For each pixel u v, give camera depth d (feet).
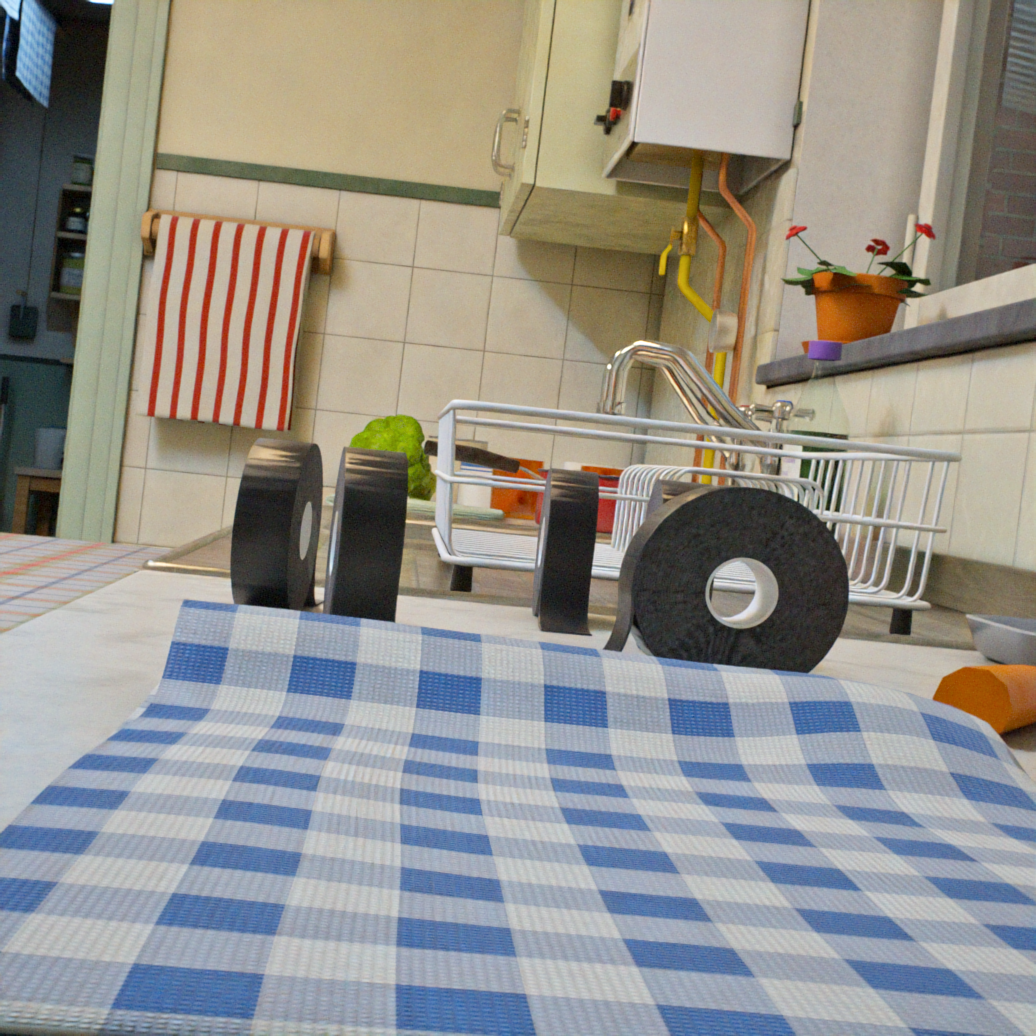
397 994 0.750
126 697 1.638
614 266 10.586
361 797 1.176
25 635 2.017
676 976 0.820
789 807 1.331
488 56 10.473
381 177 10.460
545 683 1.579
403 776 1.276
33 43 16.880
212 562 3.449
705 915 0.966
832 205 7.180
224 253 10.103
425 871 0.994
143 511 10.448
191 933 0.809
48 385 21.762
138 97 10.278
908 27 7.169
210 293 10.108
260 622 1.606
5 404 21.010
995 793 1.450
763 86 7.298
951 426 4.704
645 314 10.613
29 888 0.856
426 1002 0.743
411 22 10.431
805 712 1.566
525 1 10.197
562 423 10.606
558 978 0.796
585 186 8.343
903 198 7.200
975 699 1.946
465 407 3.379
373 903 0.902
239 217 10.410
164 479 10.448
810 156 7.164
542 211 9.129
